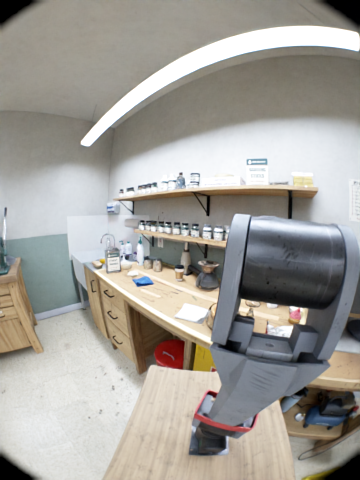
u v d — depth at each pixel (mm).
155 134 1417
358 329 318
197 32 441
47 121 1185
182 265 1091
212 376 337
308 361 61
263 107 745
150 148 1481
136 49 600
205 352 583
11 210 1129
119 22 284
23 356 790
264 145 815
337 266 55
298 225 77
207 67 833
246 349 83
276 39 200
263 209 893
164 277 1136
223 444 104
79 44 380
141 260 1372
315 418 220
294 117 636
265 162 711
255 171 750
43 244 1503
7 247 1127
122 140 1827
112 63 713
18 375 554
